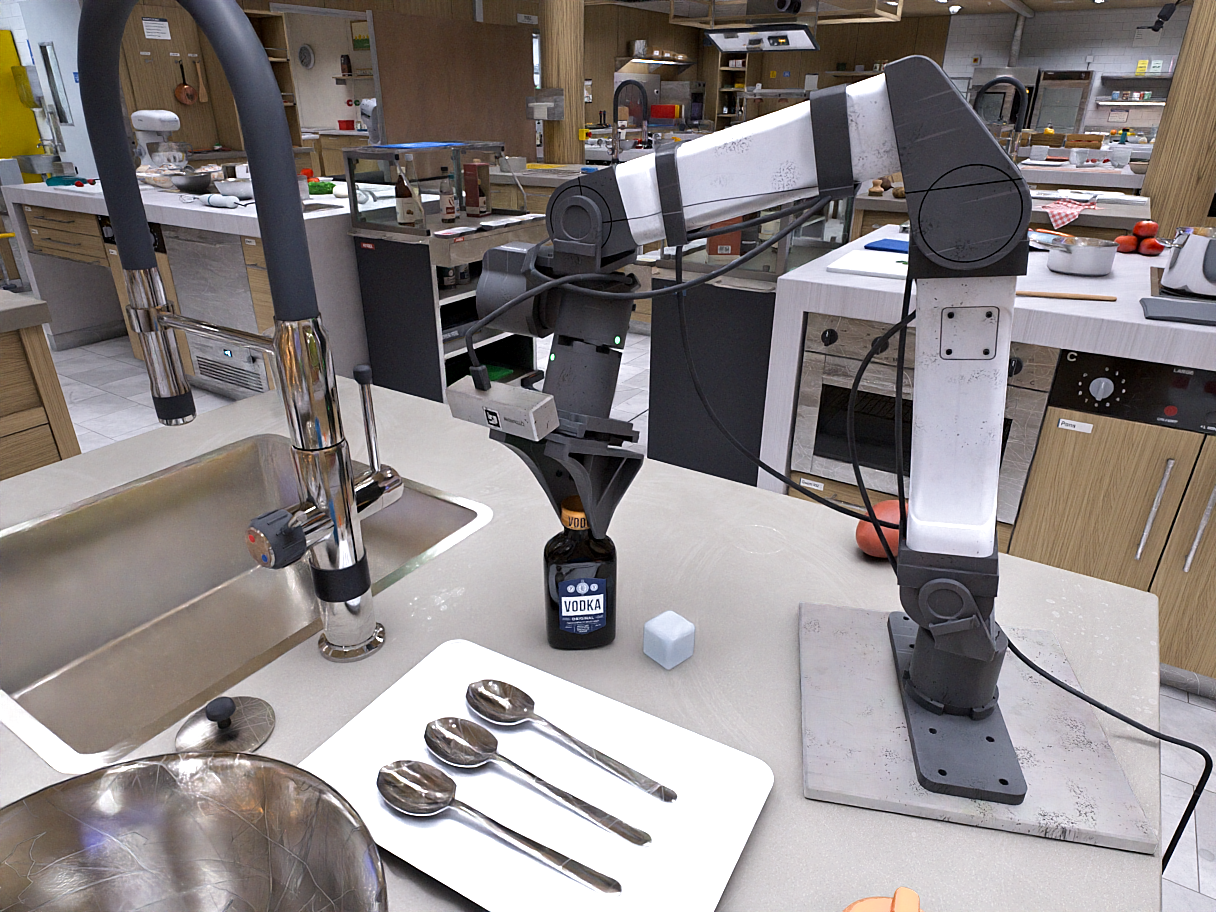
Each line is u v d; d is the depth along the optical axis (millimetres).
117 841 430
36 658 924
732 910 469
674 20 9238
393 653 685
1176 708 1872
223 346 3540
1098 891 479
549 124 5514
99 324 4646
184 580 1067
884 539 603
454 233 2902
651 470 1021
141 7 6076
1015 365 1773
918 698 594
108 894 427
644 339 4716
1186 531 1740
